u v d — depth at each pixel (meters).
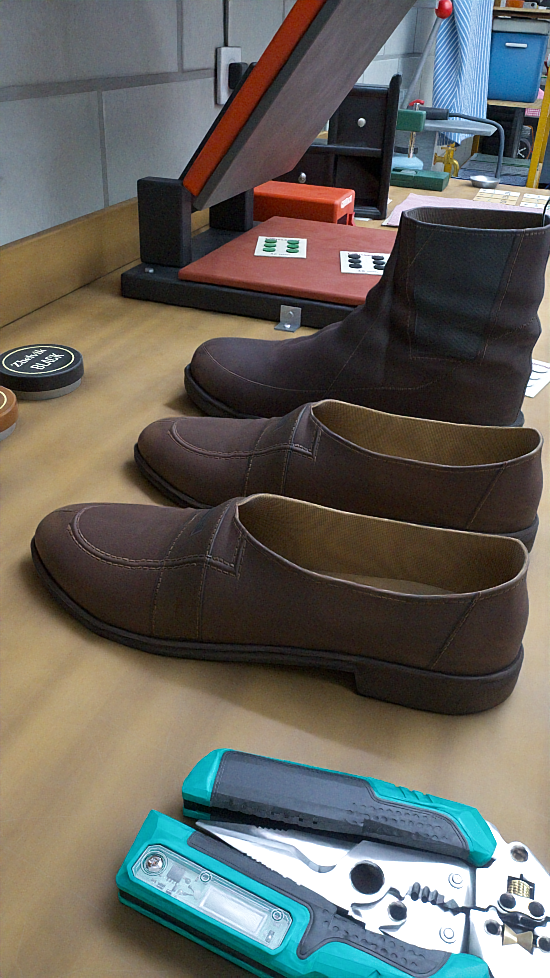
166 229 0.899
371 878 0.304
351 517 0.411
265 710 0.377
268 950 0.257
